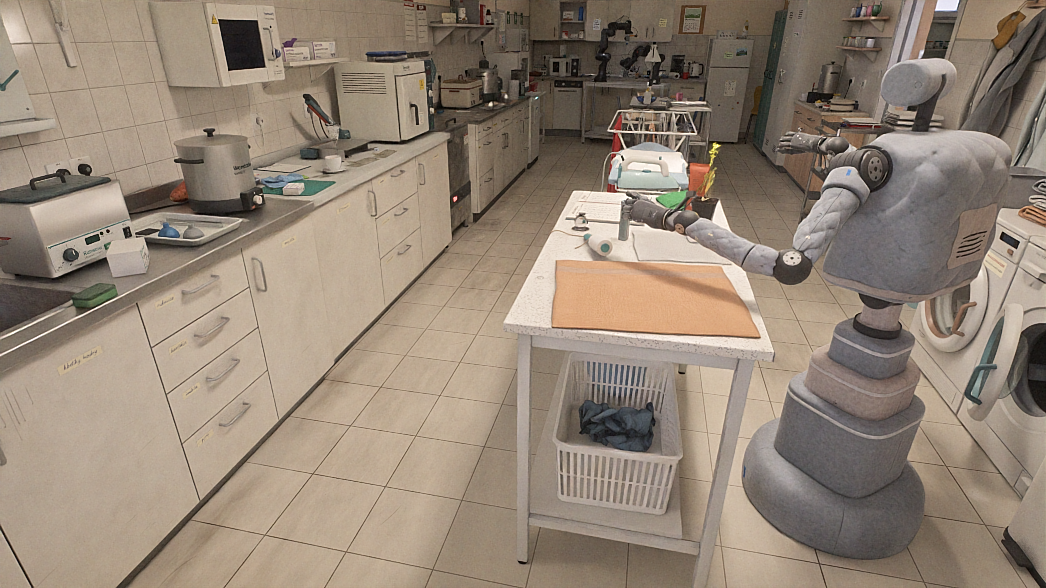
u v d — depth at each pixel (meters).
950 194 1.394
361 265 2.903
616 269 1.702
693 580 1.683
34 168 1.863
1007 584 1.739
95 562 1.535
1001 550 1.853
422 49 4.855
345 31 3.632
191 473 1.854
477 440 2.345
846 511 1.783
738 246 1.470
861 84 5.547
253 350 2.098
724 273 1.688
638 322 1.392
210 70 2.270
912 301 1.530
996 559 1.821
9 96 1.757
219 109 2.636
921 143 1.427
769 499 1.931
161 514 1.745
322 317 2.547
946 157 1.380
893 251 1.488
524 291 1.580
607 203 2.360
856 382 1.730
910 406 1.805
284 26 3.035
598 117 8.838
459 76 5.310
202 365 1.852
